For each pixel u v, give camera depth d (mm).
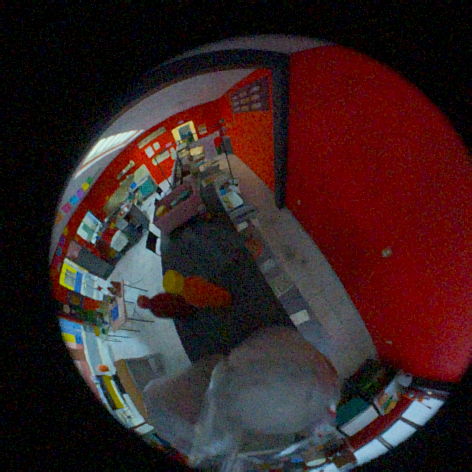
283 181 1868
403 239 626
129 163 1774
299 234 2214
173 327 1553
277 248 2110
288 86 485
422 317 503
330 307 1691
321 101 470
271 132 1369
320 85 311
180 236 527
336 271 1770
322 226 1634
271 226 2299
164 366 1193
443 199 195
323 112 564
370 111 266
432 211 310
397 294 806
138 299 193
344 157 766
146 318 1557
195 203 507
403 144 262
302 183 1542
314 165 1150
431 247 392
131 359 634
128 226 1848
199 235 469
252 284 428
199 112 2080
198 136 3022
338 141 698
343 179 930
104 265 1585
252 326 370
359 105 284
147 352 1244
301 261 2005
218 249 459
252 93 882
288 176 1745
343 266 1560
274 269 953
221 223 543
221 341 346
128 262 2101
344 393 1033
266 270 950
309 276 1903
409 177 370
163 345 1383
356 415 413
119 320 844
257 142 1916
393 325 889
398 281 773
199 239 469
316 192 1393
